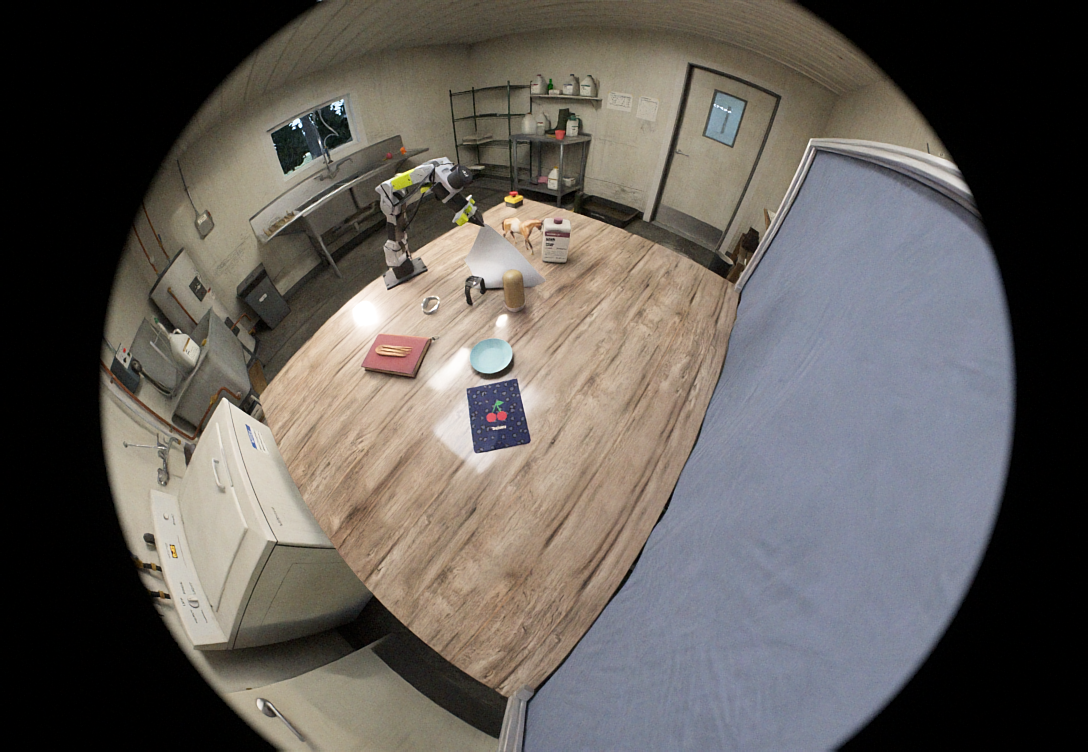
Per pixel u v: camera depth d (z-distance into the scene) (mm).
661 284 938
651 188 2447
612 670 244
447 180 549
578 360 743
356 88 1038
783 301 469
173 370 512
